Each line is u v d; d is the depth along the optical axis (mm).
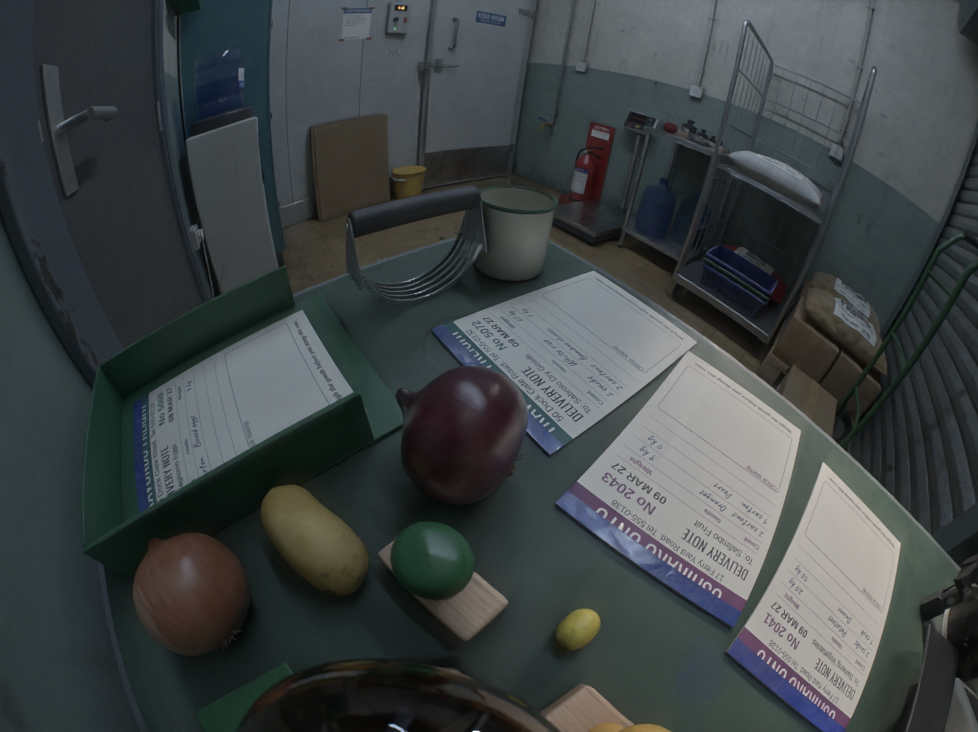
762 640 134
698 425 265
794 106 1298
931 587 122
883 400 685
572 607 161
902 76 646
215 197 941
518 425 173
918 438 607
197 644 67
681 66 1683
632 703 115
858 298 1321
